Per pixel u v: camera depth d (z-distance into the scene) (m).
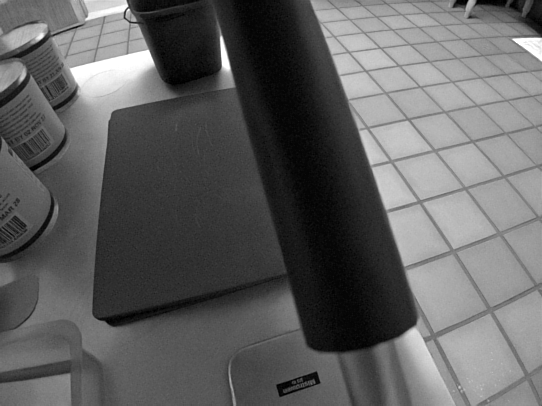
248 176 0.510
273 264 0.416
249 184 0.500
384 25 1.448
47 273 0.435
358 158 0.073
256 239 0.439
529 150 0.927
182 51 0.651
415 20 1.496
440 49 1.312
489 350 0.582
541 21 1.567
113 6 1.700
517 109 1.059
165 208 0.474
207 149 0.550
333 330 0.065
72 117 0.659
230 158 0.536
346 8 1.572
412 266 0.703
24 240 0.438
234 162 0.530
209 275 0.407
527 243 0.727
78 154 0.586
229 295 0.417
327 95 0.073
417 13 1.555
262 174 0.080
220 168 0.522
